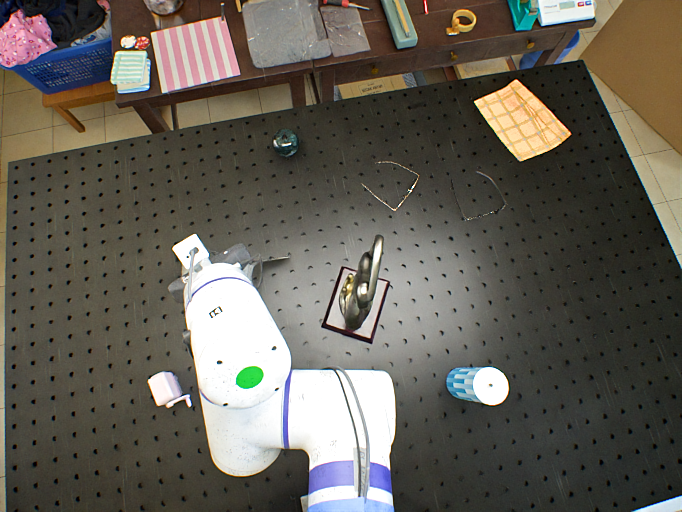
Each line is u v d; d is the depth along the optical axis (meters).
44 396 1.016
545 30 1.619
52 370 1.035
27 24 1.671
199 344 0.430
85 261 1.126
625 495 0.966
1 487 1.739
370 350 1.062
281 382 0.445
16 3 1.760
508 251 1.145
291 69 1.535
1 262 2.038
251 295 0.496
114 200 1.176
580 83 1.318
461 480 0.975
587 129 1.267
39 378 1.029
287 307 1.092
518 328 1.083
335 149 1.235
